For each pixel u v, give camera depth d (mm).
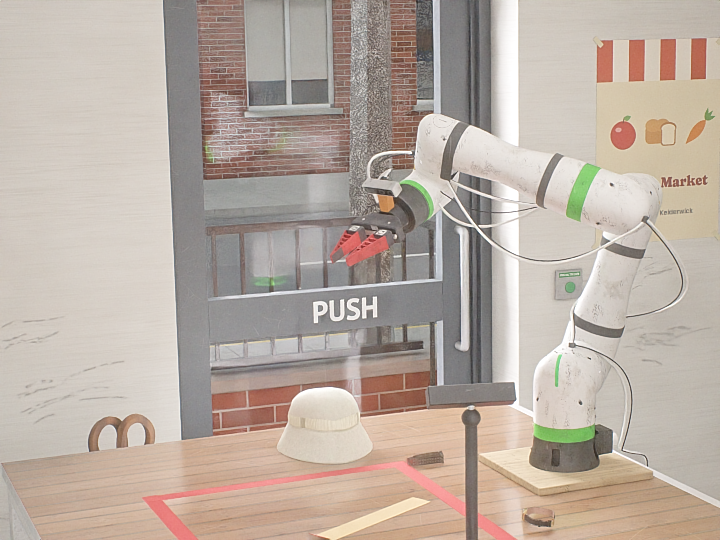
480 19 4044
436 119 3088
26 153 3480
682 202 4176
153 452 3333
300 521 2831
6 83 3439
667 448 4287
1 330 3523
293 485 3062
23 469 3219
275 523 2822
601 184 2950
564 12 3947
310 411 3258
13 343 3538
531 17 3913
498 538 2711
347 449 3235
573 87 3992
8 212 3486
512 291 4061
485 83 4079
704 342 4278
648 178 3063
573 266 4077
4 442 3567
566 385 3033
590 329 3185
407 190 3111
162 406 3700
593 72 4007
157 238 3629
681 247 4199
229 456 3288
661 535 2710
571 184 2964
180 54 3797
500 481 3061
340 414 3254
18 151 3473
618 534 2720
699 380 4292
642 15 4036
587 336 3190
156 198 3613
